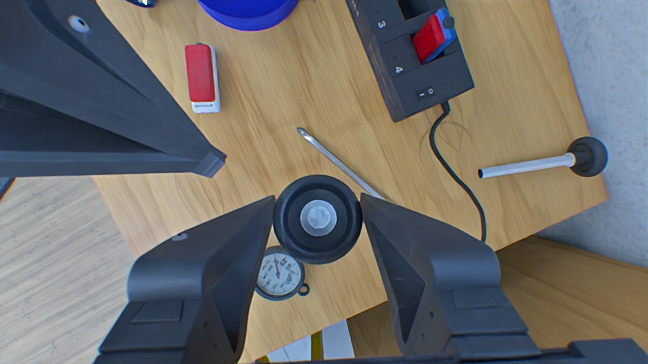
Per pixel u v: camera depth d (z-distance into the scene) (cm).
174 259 7.1
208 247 7.9
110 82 7.3
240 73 28.3
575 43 31.1
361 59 29.1
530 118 31.0
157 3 27.1
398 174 30.5
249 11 25.6
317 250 12.9
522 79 30.6
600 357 6.0
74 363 43.2
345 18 28.6
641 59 26.2
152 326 6.3
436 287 7.2
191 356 6.3
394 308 10.5
